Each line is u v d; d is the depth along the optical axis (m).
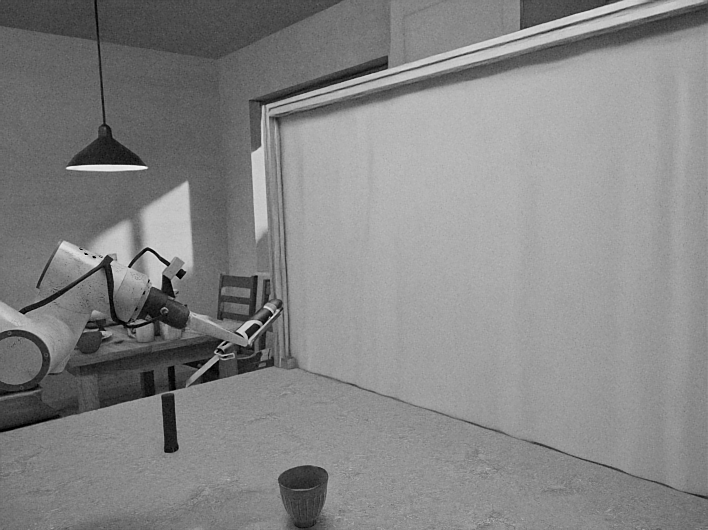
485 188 1.311
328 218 1.762
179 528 0.976
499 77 1.262
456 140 1.360
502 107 1.263
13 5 3.271
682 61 0.986
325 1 3.378
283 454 1.258
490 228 1.313
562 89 1.156
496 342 1.333
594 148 1.112
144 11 3.440
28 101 3.729
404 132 1.484
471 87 1.320
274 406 1.569
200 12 3.490
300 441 1.325
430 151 1.427
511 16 1.878
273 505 1.042
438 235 1.433
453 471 1.150
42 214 3.814
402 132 1.491
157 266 4.341
